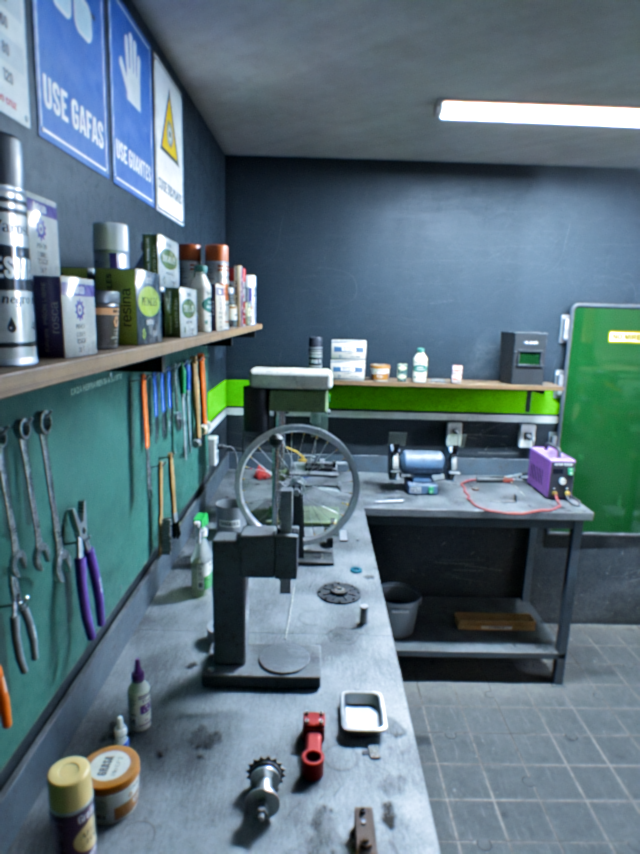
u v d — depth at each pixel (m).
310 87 1.871
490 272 2.835
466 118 1.983
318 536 1.951
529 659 2.870
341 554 1.981
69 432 1.048
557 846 1.842
